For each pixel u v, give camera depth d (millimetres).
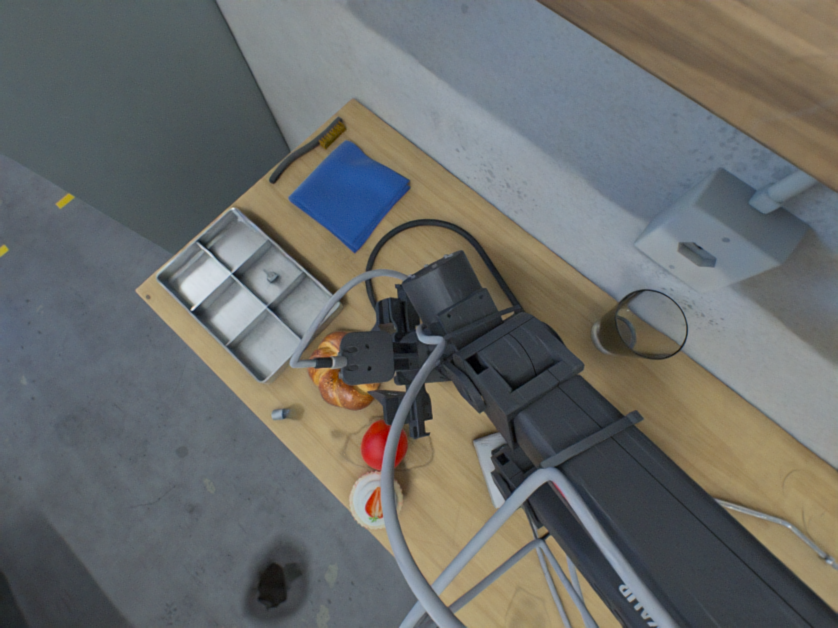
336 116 635
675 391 523
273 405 517
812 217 292
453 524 480
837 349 365
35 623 1195
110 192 832
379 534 477
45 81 622
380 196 589
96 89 684
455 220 587
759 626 134
